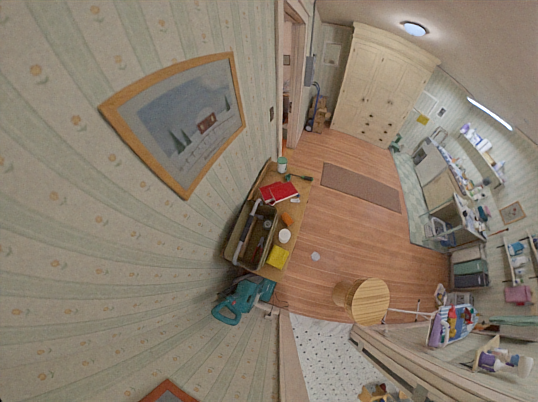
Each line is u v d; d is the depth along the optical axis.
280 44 0.480
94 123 0.068
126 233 0.182
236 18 0.186
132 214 0.198
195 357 0.211
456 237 1.002
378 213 1.674
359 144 2.552
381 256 1.342
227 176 0.605
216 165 0.497
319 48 1.557
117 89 0.080
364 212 1.696
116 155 0.133
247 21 0.226
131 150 0.163
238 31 0.235
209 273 0.645
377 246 1.421
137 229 0.215
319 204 1.787
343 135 2.709
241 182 0.773
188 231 0.427
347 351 0.752
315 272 1.335
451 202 1.033
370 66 1.250
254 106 0.598
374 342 0.532
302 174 1.048
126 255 0.179
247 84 0.458
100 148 0.095
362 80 1.550
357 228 1.580
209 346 0.305
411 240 1.383
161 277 0.301
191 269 0.474
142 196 0.221
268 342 0.490
